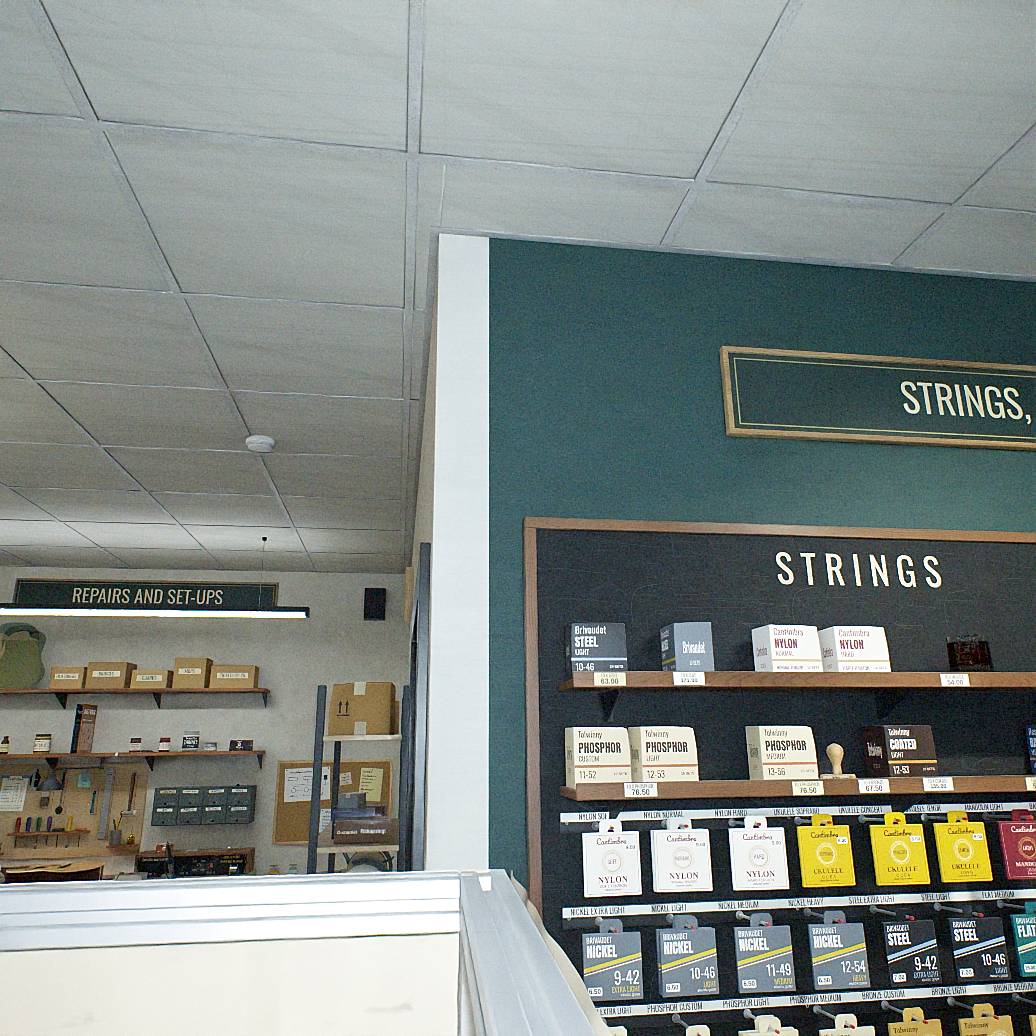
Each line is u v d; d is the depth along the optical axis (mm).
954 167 1705
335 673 5543
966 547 1856
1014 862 1556
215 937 617
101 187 1737
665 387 1875
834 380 1935
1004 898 1638
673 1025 1484
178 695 5351
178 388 2716
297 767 5329
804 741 1561
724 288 1977
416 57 1409
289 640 5557
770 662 1599
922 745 1602
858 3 1321
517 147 1630
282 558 5287
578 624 1554
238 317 2273
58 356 2492
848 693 1714
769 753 1548
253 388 2731
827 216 1859
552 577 1685
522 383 1822
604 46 1395
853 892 1601
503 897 569
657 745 1497
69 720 5210
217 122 1557
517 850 1546
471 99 1507
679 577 1728
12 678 5111
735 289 1981
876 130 1597
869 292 2041
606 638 1549
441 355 1810
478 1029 399
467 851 1531
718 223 1879
